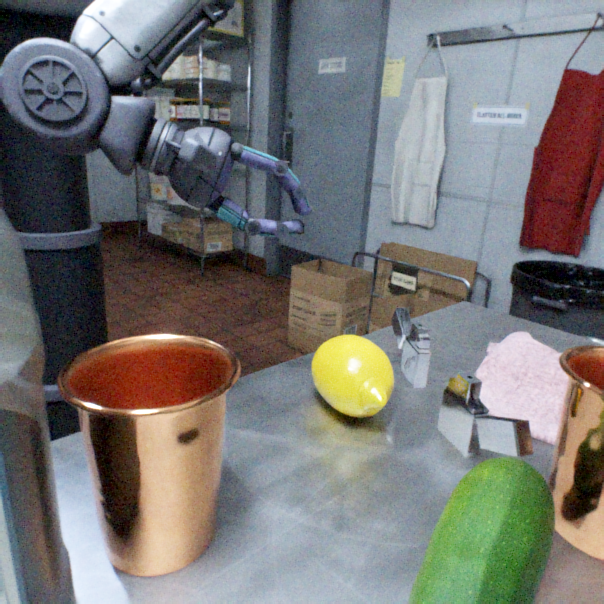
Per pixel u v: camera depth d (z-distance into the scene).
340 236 3.471
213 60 3.785
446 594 0.186
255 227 0.359
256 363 2.459
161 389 0.267
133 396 0.261
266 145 3.733
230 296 3.466
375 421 0.375
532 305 1.895
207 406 0.212
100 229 0.585
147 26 0.301
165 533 0.222
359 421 0.374
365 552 0.254
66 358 0.577
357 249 3.372
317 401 0.399
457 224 2.651
